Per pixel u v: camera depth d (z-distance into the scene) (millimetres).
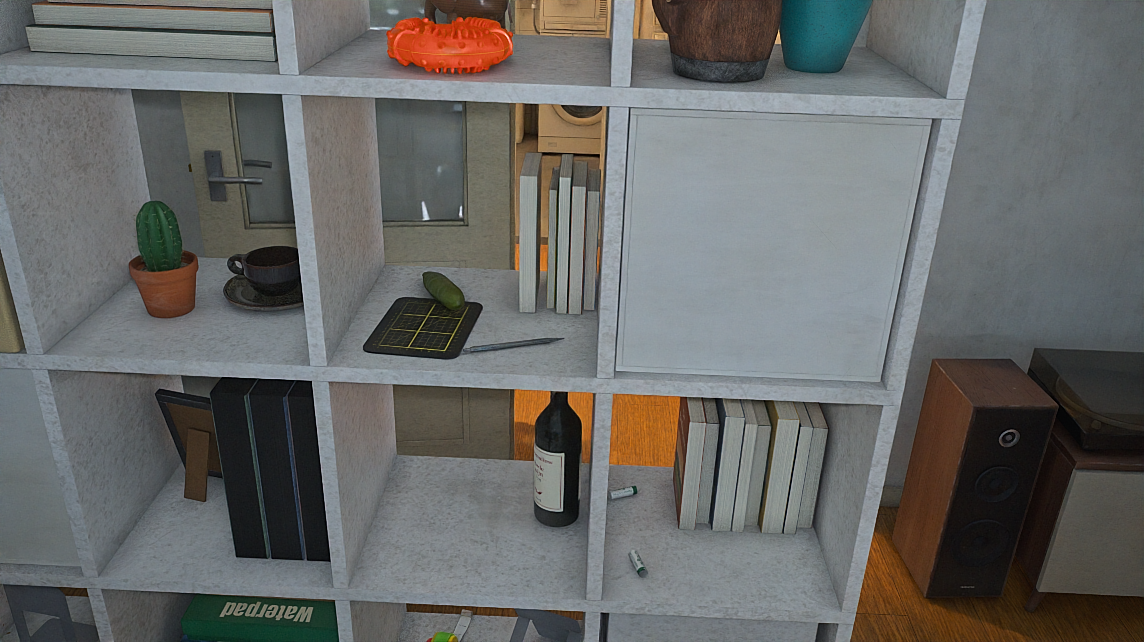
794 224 1110
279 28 1012
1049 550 2355
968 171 2457
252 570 1383
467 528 1487
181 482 1575
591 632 1373
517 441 3191
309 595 1361
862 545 1287
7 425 1275
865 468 1253
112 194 1356
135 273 1268
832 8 1080
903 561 2682
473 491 1576
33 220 1166
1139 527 2305
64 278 1241
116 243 1373
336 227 1211
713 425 1434
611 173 1069
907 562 2643
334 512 1294
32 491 1322
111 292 1364
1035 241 2535
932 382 2489
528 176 1269
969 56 999
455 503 1545
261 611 1593
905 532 2657
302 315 1328
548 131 6389
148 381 1492
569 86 1028
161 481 1553
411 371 1192
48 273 1204
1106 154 2425
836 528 1382
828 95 1023
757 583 1390
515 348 1255
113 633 1412
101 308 1329
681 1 1042
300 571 1384
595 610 1355
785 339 1177
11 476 1312
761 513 1499
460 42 1037
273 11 1004
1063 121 2392
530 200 1283
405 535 1466
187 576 1367
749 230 1116
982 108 2385
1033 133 2408
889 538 2775
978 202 2493
